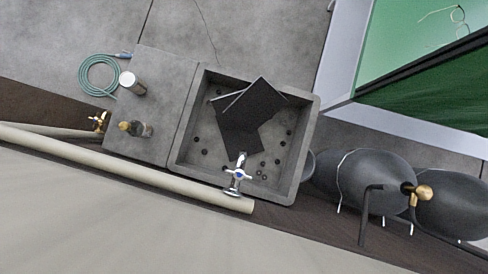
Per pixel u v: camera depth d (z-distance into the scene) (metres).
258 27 1.676
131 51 1.656
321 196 1.584
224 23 1.677
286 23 1.680
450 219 0.951
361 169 0.981
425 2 0.897
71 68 1.643
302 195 1.432
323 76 1.415
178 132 0.851
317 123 1.624
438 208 0.976
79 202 0.369
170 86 0.872
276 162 1.002
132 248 0.283
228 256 0.337
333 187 1.182
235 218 0.539
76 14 1.674
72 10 1.677
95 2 1.683
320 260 0.429
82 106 1.038
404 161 0.978
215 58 1.655
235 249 0.369
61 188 0.404
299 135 0.922
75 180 0.466
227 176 0.948
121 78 0.760
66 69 1.642
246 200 0.547
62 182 0.434
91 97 1.627
